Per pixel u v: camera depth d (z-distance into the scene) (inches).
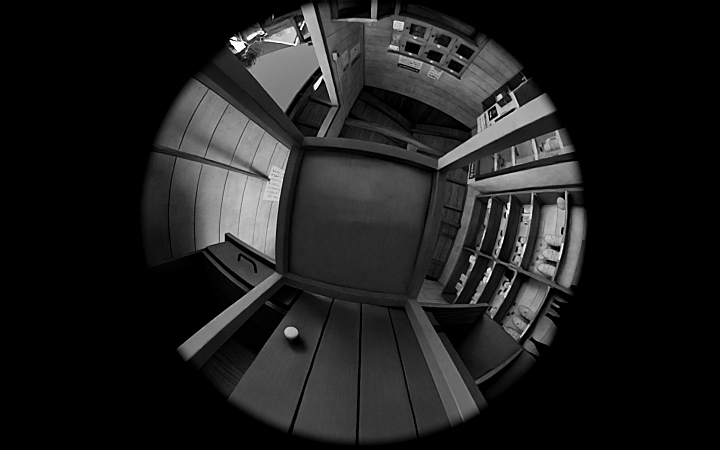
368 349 9.02
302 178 13.61
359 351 8.93
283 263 13.29
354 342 9.66
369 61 44.91
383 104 87.24
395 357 8.25
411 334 11.85
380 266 14.40
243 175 22.92
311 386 3.89
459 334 18.46
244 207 26.59
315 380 4.53
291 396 2.44
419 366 6.95
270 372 3.62
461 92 43.81
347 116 74.86
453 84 41.09
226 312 4.91
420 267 13.02
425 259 12.93
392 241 14.13
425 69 39.51
